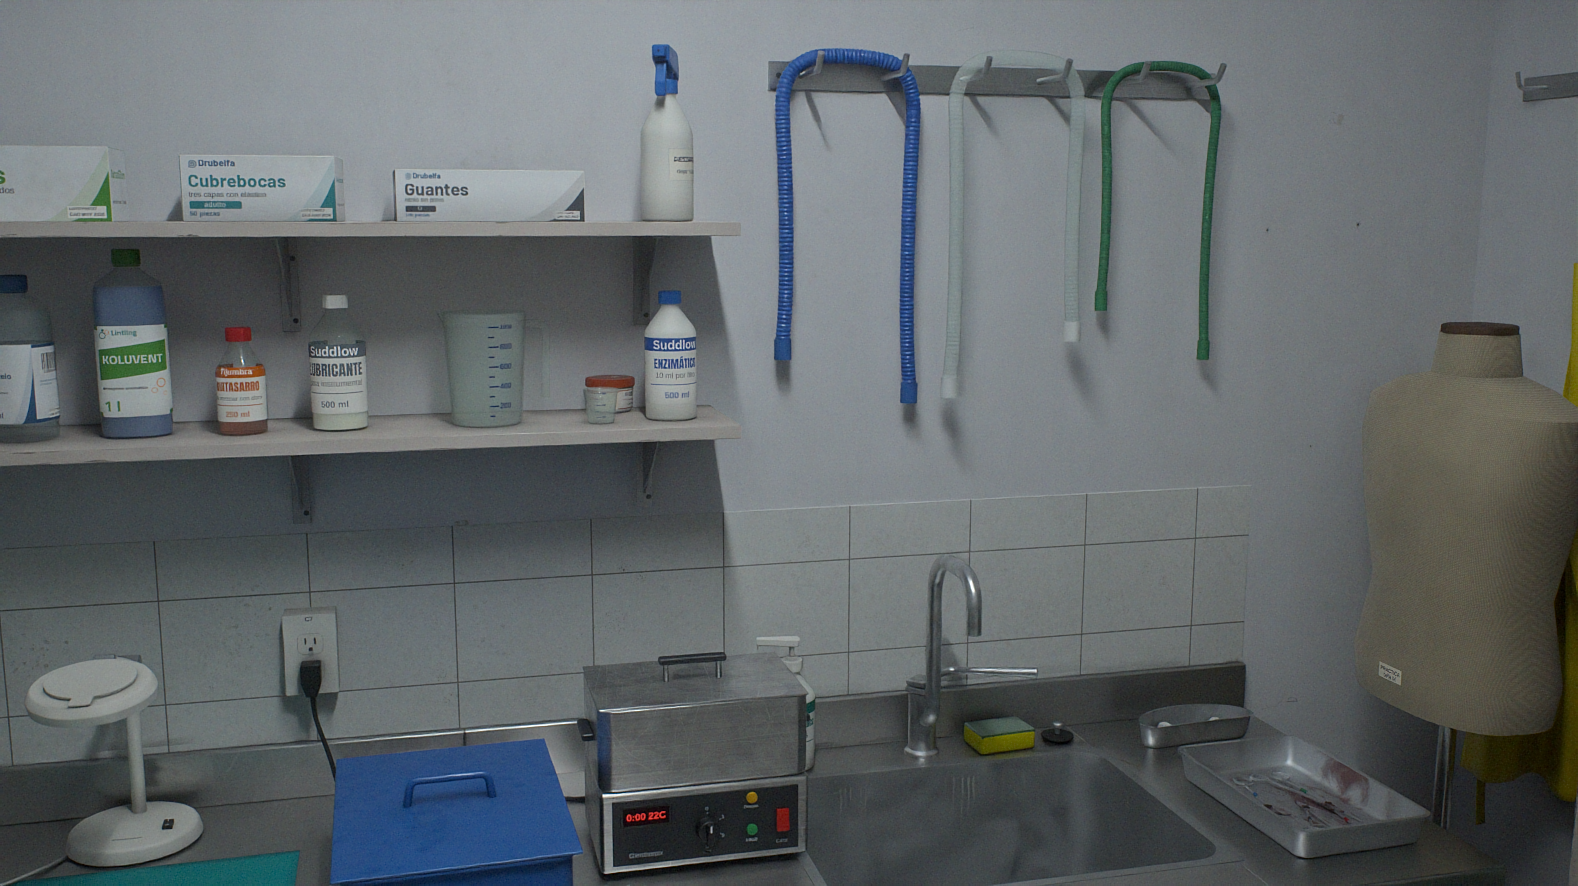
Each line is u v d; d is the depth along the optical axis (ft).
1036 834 7.247
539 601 6.850
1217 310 7.520
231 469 6.415
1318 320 7.680
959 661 7.454
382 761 5.962
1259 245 7.522
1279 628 7.922
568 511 6.826
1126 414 7.482
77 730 6.416
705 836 5.820
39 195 5.562
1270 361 7.646
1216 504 7.690
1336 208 7.602
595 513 6.860
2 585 6.244
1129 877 5.872
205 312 6.285
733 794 5.879
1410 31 7.547
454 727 6.842
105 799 6.445
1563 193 7.255
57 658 6.347
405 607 6.695
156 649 6.446
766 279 6.890
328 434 5.952
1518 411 6.343
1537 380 7.472
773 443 7.027
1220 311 7.525
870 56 6.694
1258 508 7.769
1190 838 6.365
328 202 5.864
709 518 6.996
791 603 7.172
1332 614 7.994
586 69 6.528
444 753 6.051
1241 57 7.329
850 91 6.849
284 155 6.266
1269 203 7.498
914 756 7.160
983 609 7.442
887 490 7.215
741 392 6.947
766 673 6.149
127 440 5.788
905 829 7.060
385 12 6.277
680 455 6.920
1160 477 7.590
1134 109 7.227
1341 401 7.794
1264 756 7.034
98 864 5.941
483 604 6.784
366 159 6.353
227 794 6.576
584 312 6.698
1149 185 7.312
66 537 6.287
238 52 6.155
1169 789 6.774
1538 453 6.263
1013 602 7.479
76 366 6.189
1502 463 6.341
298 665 6.487
